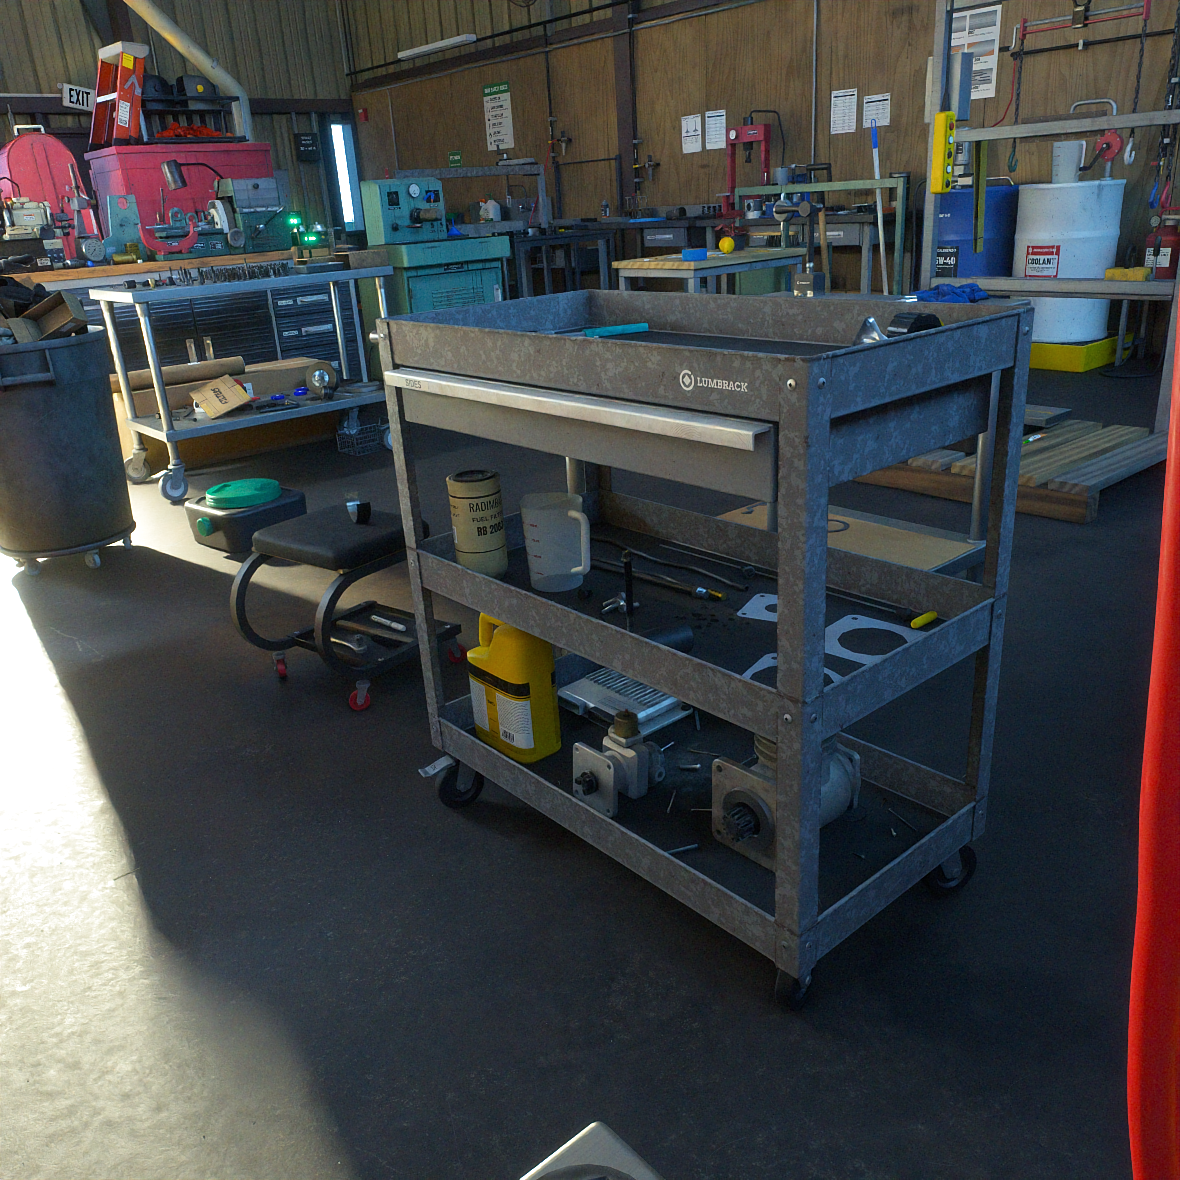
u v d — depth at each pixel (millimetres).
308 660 2778
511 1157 1298
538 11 9676
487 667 1918
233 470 4923
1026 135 4309
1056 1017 1457
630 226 8421
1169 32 5644
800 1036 1453
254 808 2100
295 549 2417
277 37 11652
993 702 1564
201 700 2587
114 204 5209
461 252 6226
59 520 3484
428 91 10999
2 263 3262
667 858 1528
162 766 2285
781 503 1160
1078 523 3446
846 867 1589
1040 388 5570
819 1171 1253
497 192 10593
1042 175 6426
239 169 6642
